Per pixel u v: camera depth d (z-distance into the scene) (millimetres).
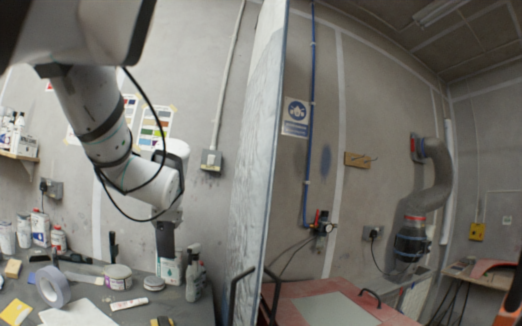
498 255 744
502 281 478
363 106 1112
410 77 1311
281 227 925
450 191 910
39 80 609
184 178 535
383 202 1105
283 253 918
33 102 599
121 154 322
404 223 1036
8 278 188
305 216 915
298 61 1017
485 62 922
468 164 1298
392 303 921
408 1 846
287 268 918
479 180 1147
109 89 220
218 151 836
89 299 395
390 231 1114
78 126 214
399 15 1014
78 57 117
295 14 1049
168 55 841
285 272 914
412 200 1024
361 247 1042
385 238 1099
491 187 994
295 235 940
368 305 515
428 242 861
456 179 1433
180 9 866
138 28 142
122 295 503
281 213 930
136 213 762
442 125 1415
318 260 964
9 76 494
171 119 831
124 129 305
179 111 843
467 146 1320
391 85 1216
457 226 1320
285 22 386
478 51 872
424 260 1234
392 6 958
